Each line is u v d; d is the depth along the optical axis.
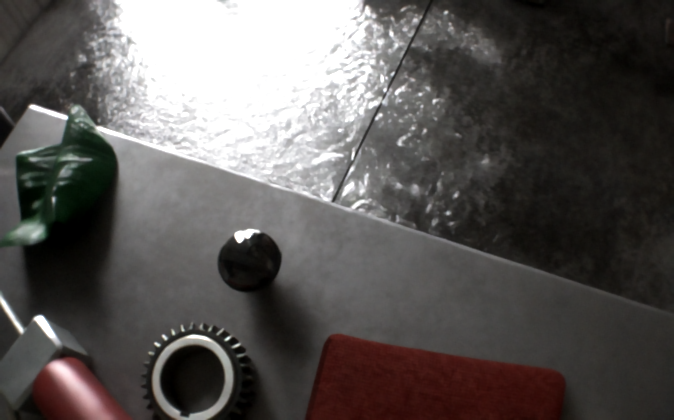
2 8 2.006
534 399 0.339
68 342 0.394
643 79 1.518
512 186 1.421
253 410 0.377
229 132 1.655
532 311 0.379
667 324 0.353
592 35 1.629
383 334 0.390
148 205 0.476
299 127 1.620
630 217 1.320
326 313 0.405
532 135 1.485
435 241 0.418
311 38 1.792
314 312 0.406
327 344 0.383
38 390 0.350
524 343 0.369
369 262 0.418
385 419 0.351
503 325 0.378
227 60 1.808
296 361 0.391
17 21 2.117
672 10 1.641
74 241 0.472
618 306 0.368
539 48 1.631
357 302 0.405
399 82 1.643
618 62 1.562
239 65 1.786
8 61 2.098
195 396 0.388
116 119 1.772
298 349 0.395
